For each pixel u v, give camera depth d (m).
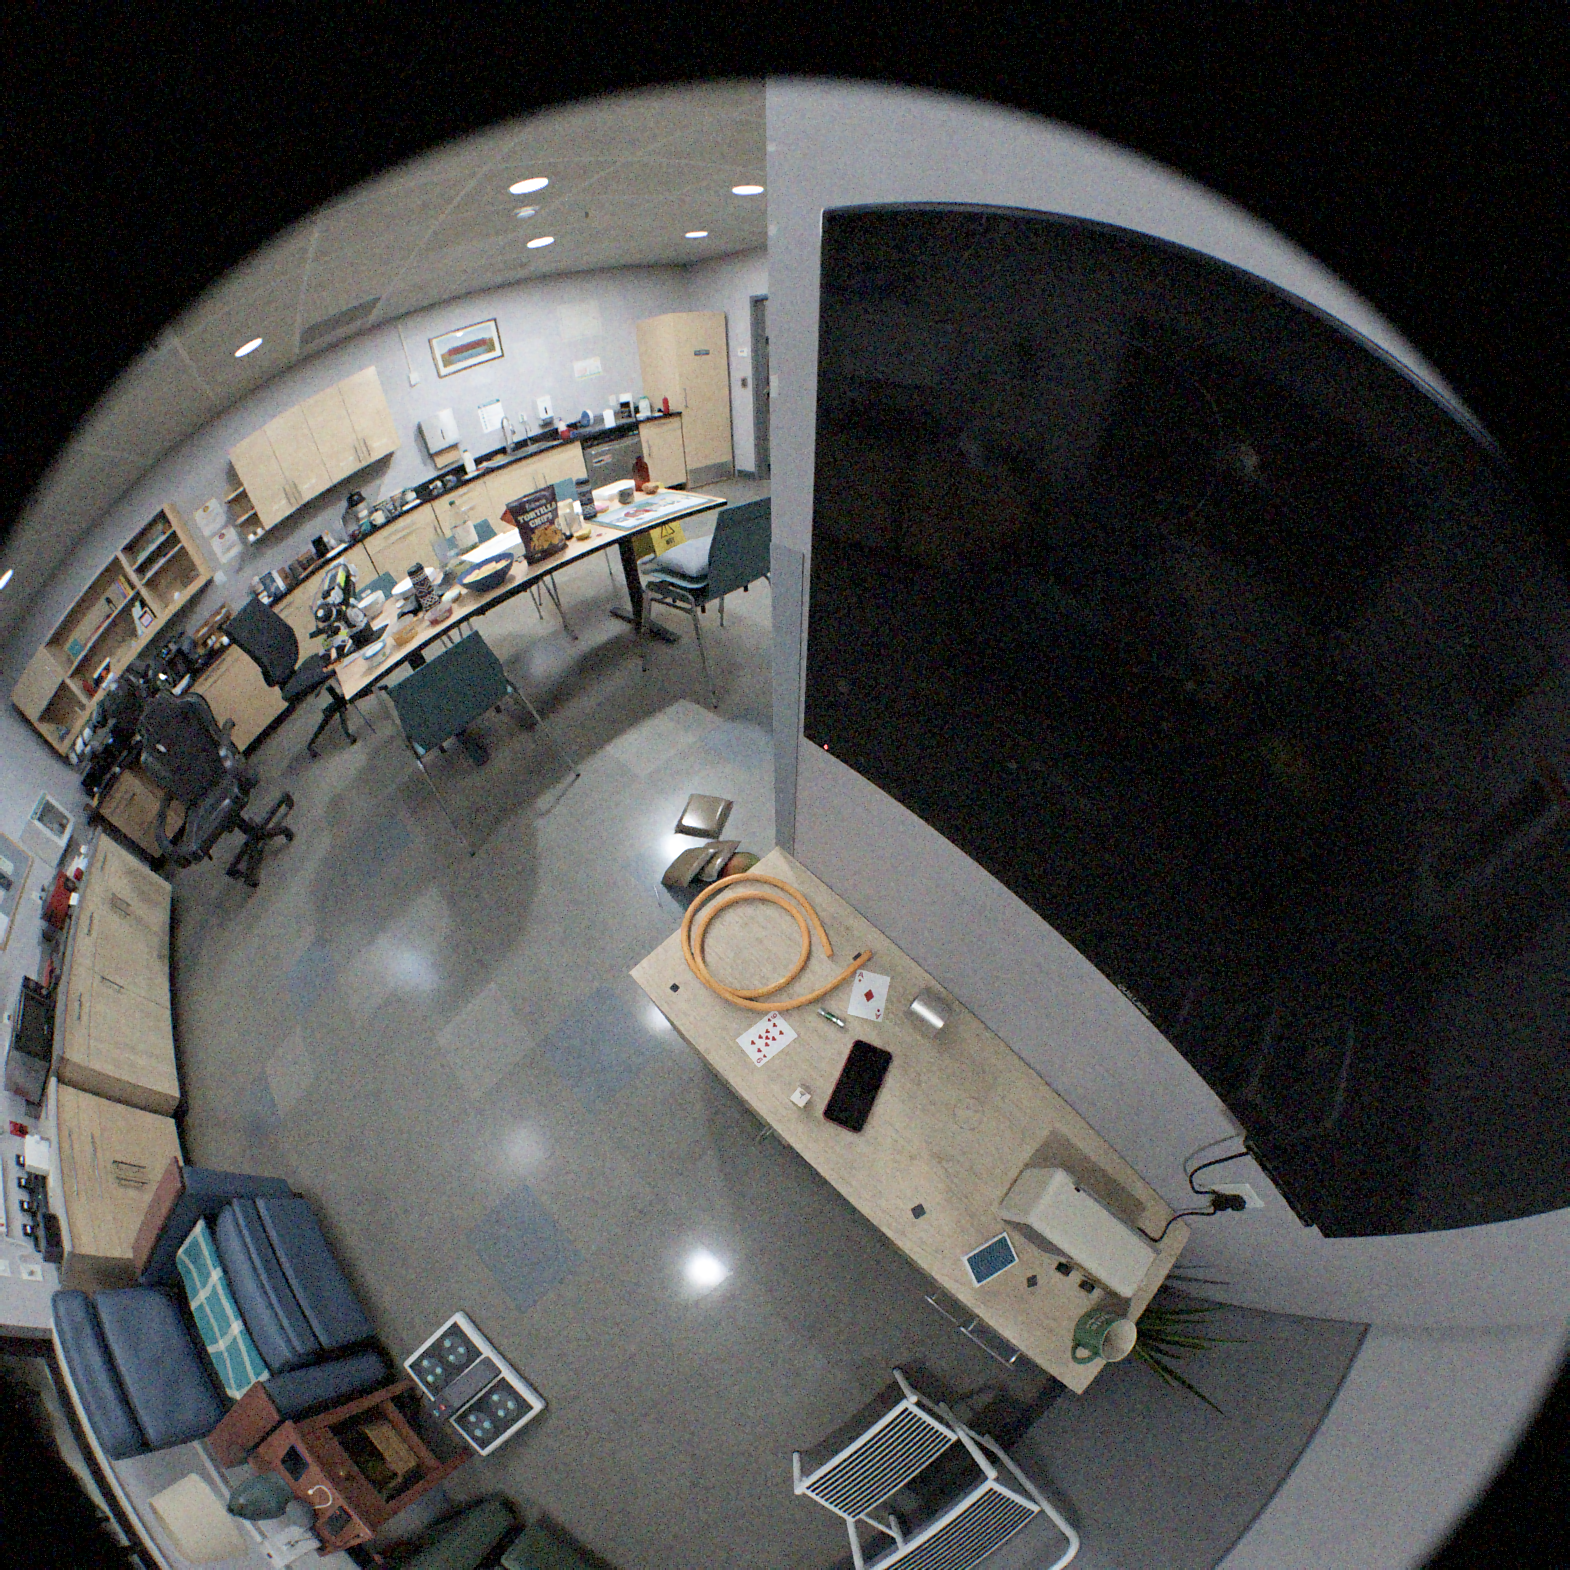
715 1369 1.097
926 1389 1.058
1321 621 0.110
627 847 1.734
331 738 2.170
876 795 0.667
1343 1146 0.256
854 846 0.804
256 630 1.331
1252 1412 0.396
